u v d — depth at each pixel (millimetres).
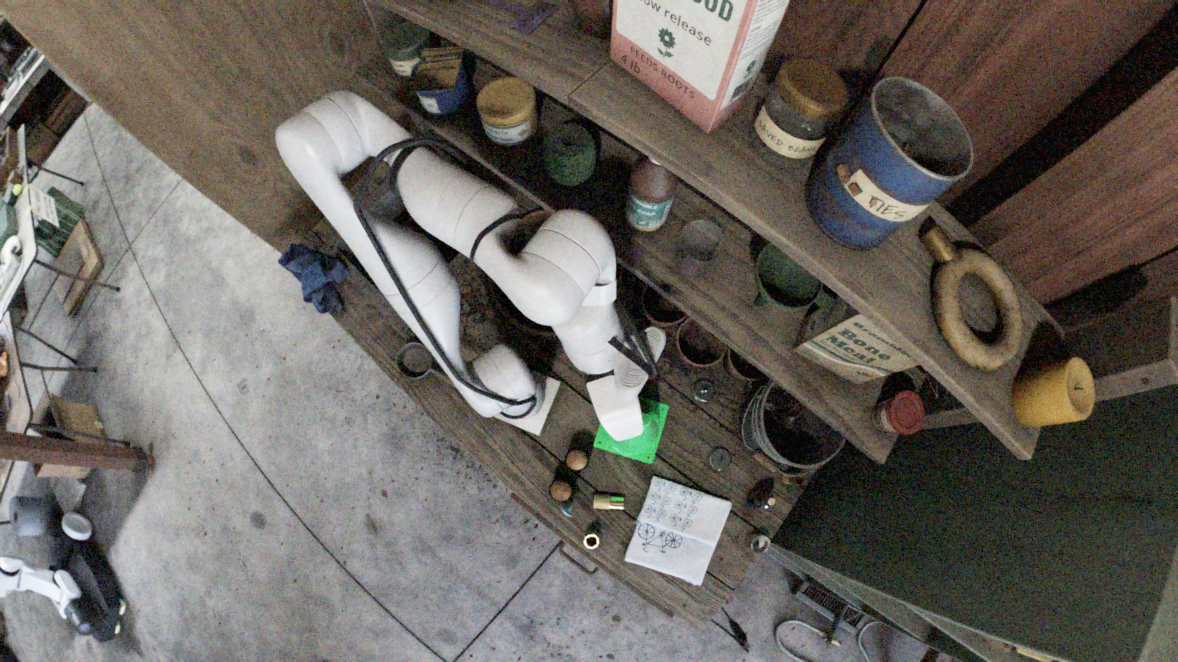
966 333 353
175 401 1748
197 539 1556
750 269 720
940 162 327
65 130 2356
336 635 1491
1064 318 459
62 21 319
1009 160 386
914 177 286
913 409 591
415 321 555
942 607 410
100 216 2065
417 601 1568
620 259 720
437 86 722
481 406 654
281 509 1642
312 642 1469
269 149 904
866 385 668
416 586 1587
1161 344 230
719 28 324
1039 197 321
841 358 616
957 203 485
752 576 1634
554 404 986
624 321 1044
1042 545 329
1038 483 392
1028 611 289
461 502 1701
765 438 797
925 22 354
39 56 1689
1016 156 372
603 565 920
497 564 1633
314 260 1043
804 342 641
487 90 722
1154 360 233
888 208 328
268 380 1809
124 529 1513
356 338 1015
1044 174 302
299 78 852
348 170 454
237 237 2020
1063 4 225
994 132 385
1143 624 154
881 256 403
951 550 468
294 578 1554
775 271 635
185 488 1625
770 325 693
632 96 449
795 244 403
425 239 539
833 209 378
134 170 2172
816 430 916
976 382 368
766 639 1549
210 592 1483
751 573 1638
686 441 968
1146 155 241
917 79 415
